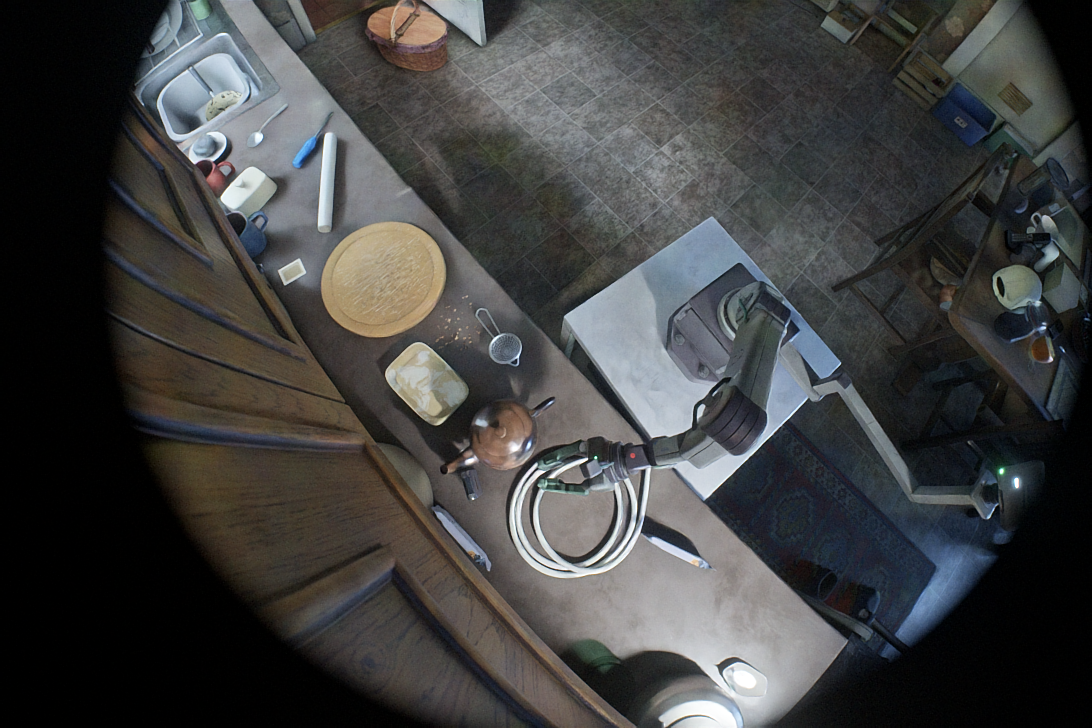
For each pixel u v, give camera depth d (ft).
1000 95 8.935
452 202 7.038
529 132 7.829
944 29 9.093
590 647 2.479
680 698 2.159
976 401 6.721
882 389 6.616
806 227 7.735
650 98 8.562
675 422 3.344
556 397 3.118
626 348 3.541
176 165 1.563
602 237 7.118
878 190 8.368
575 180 7.520
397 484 1.343
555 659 1.300
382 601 0.774
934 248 5.330
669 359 3.548
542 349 3.250
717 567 2.767
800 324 3.830
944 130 9.524
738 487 5.748
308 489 0.871
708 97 8.786
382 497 1.220
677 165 7.942
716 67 9.212
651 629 2.562
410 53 7.717
